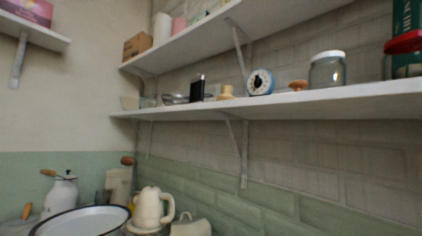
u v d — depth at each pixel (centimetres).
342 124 52.9
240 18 63.8
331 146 53.6
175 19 95.0
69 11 113.3
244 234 68.1
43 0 94.5
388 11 50.9
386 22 50.5
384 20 50.8
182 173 97.0
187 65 108.0
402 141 45.6
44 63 104.3
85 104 116.3
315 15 60.7
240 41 77.4
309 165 56.8
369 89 31.9
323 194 53.5
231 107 51.1
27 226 88.8
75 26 114.8
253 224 66.1
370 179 48.1
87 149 116.5
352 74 53.0
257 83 49.4
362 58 52.3
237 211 71.1
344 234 49.9
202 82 67.2
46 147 103.7
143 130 135.3
